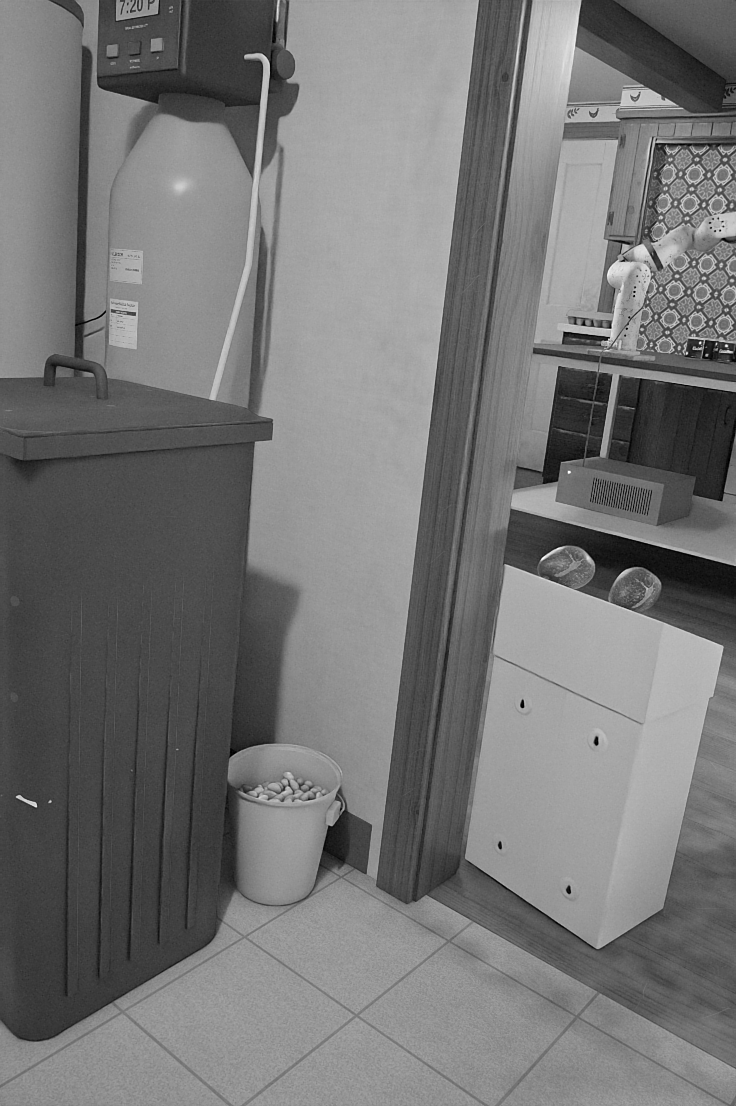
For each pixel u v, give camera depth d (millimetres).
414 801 1517
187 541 1177
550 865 1548
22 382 1241
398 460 1460
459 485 1373
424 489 1414
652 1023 1349
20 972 1174
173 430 1109
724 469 4439
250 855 1496
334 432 1536
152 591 1153
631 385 4672
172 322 1395
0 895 1167
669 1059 1284
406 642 1480
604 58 3731
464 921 1536
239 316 1450
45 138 1565
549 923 1552
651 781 1452
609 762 1437
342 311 1488
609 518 3605
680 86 4058
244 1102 1150
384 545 1503
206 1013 1286
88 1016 1258
